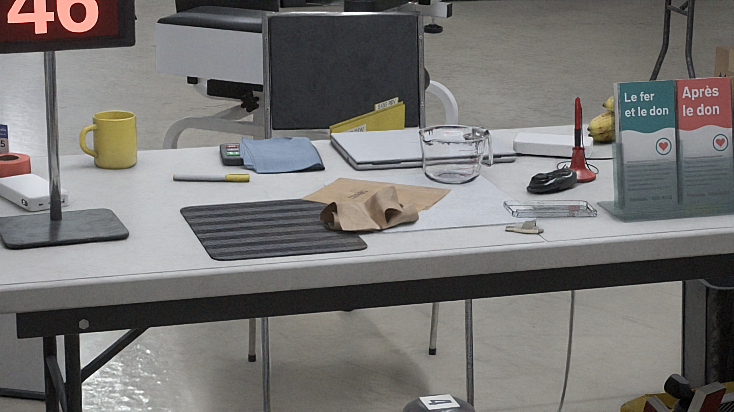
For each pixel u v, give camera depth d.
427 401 1.626
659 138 2.974
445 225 2.911
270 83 4.170
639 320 4.665
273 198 3.066
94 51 8.065
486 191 3.114
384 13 4.194
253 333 4.305
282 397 4.126
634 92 2.957
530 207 3.030
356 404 4.091
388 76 4.198
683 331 4.135
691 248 2.910
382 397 4.133
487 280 2.857
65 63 7.797
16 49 2.742
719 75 6.981
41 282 2.622
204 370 4.285
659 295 4.862
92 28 2.774
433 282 2.831
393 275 2.770
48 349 3.219
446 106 5.225
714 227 2.928
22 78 7.486
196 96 7.190
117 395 4.127
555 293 4.868
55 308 2.628
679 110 2.985
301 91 4.172
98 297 2.642
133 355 4.376
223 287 2.694
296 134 4.633
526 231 2.883
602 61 7.977
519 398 4.137
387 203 2.883
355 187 3.121
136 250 2.772
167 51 4.625
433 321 4.354
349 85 4.186
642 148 2.966
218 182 3.162
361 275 2.754
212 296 2.695
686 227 2.926
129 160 3.246
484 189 3.126
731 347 3.984
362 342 4.483
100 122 3.218
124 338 3.067
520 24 8.852
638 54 8.143
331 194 3.076
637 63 7.942
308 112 4.175
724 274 2.981
